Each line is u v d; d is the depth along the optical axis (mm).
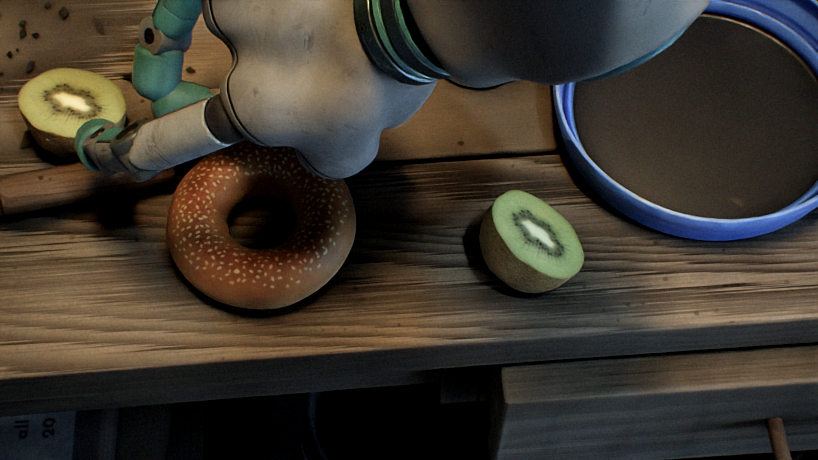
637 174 789
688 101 811
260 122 595
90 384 744
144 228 770
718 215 778
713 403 792
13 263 758
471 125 808
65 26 836
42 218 772
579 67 507
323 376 764
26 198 742
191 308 747
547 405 773
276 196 765
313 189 746
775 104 812
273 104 590
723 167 790
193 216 736
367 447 1404
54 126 754
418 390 1430
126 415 1330
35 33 828
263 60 593
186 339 738
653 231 775
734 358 781
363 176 789
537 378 772
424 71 572
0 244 764
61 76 780
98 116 762
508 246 716
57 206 756
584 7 493
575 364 777
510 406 770
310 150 612
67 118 759
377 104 597
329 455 1384
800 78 823
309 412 1241
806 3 817
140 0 846
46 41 830
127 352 734
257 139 604
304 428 1247
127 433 1325
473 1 527
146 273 757
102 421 1320
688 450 862
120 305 747
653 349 770
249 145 760
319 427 1306
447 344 741
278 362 741
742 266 765
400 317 747
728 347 777
